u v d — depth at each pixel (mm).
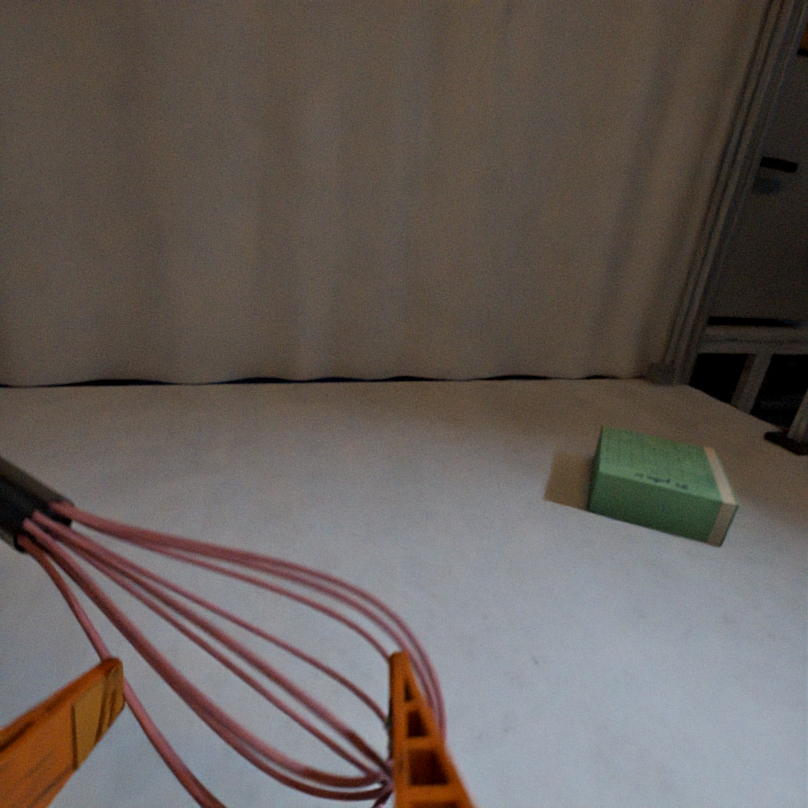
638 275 924
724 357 2480
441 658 352
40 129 623
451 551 462
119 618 134
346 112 707
